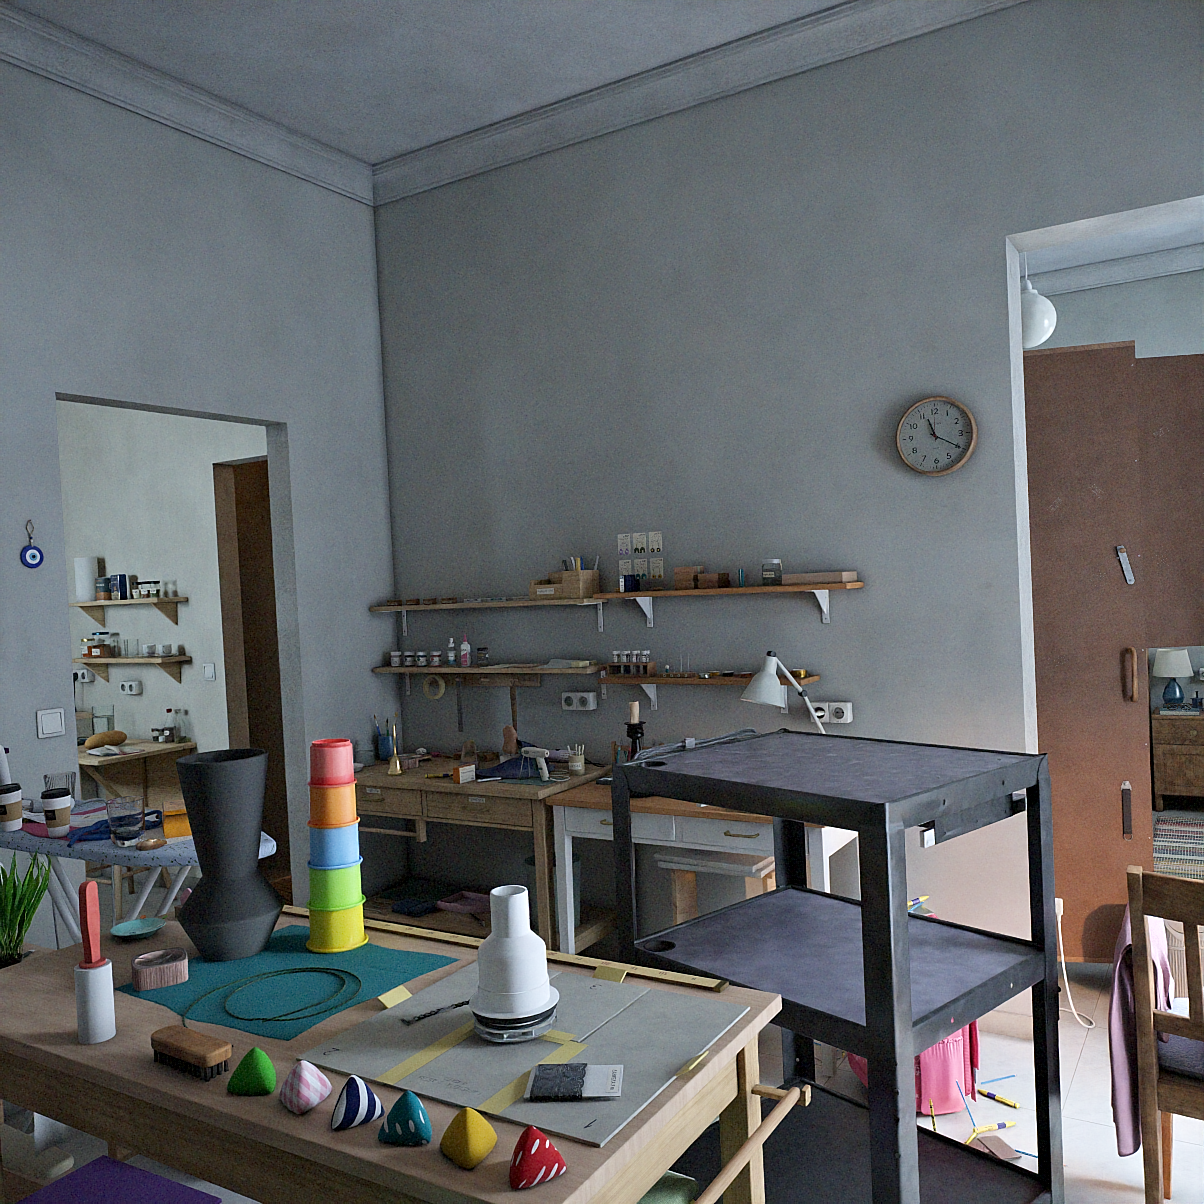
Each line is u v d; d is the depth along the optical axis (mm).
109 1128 1376
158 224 3474
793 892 2503
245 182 3786
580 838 3953
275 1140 1155
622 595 3605
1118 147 2894
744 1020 1375
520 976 1336
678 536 3672
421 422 4266
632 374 3737
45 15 3044
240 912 1678
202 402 3602
